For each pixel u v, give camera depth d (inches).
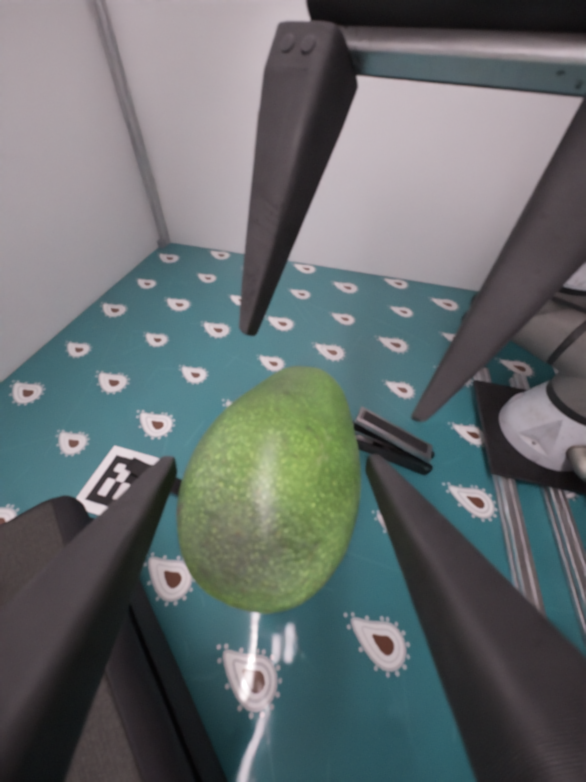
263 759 10.41
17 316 20.81
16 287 20.36
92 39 21.74
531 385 22.33
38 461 17.10
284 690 11.54
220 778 9.00
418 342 24.97
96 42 22.08
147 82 24.24
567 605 13.62
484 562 2.50
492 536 15.43
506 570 14.45
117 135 25.56
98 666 2.14
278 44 3.54
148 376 21.49
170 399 20.26
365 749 10.64
